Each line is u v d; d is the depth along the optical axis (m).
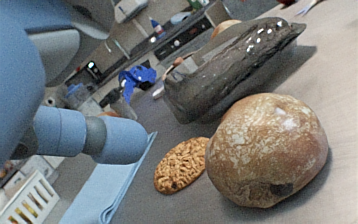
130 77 0.821
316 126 0.173
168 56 2.314
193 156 0.290
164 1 2.638
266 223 0.172
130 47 3.081
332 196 0.153
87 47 0.062
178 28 2.105
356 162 0.159
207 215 0.220
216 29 0.609
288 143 0.163
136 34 2.959
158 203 0.285
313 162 0.164
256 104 0.190
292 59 0.357
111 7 0.063
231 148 0.181
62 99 3.164
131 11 2.588
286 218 0.164
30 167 2.050
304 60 0.330
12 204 0.448
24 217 0.549
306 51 0.347
